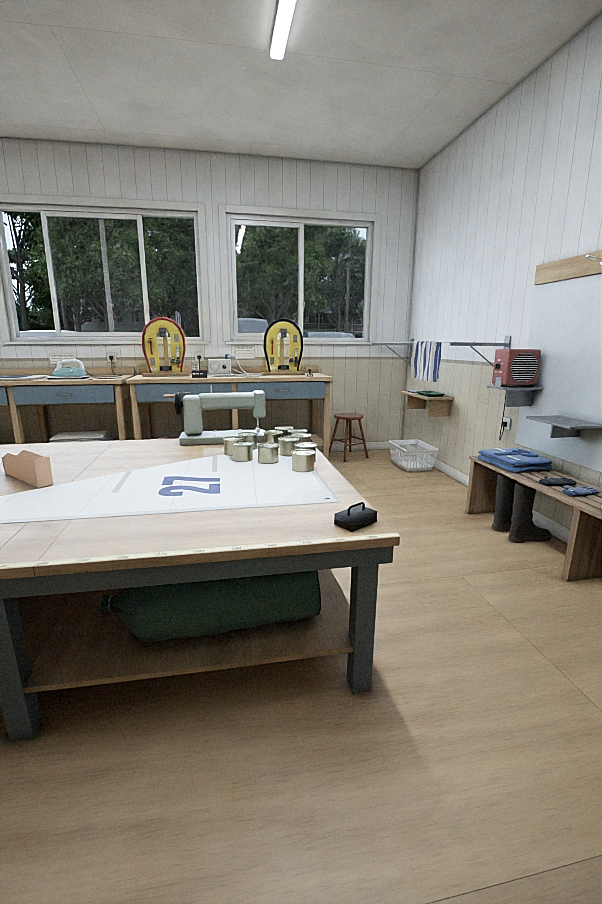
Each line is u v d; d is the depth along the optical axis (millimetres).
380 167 4096
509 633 1744
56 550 1144
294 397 3900
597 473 2321
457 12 2152
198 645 1400
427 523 2834
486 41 2362
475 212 3302
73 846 982
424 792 1114
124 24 2242
